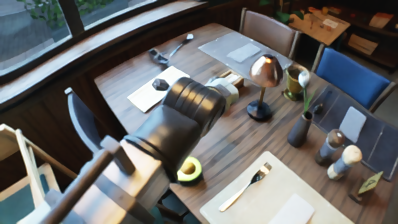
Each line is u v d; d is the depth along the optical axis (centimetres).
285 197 49.4
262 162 57.4
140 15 105.8
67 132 102.2
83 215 16.3
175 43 104.9
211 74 85.8
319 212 44.6
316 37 151.7
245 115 70.2
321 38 150.6
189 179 52.8
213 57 93.1
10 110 71.9
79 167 122.0
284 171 54.6
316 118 66.2
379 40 199.5
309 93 75.3
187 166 53.4
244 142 63.1
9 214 65.6
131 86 84.3
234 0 129.1
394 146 54.5
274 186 52.0
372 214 42.5
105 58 95.2
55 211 13.0
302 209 45.6
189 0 116.6
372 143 56.1
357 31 214.4
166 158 22.2
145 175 20.1
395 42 192.8
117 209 17.0
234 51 94.6
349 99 70.9
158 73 88.6
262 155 58.9
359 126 60.8
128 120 72.0
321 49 82.4
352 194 44.9
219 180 55.4
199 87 28.0
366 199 45.0
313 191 49.0
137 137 22.9
